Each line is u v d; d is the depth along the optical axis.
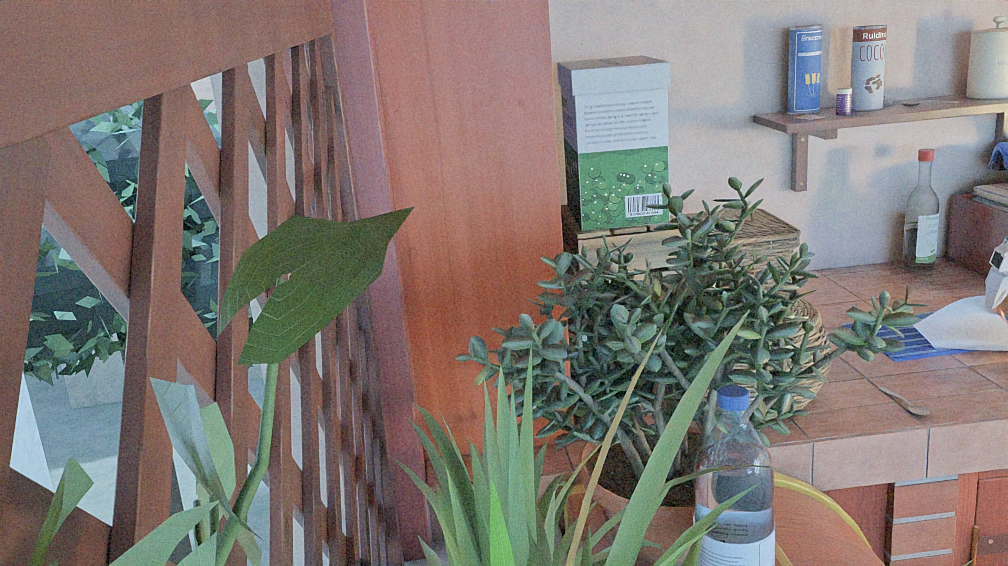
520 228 1.400
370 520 1.070
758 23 2.111
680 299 1.080
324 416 0.771
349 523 0.843
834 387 1.649
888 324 0.982
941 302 2.025
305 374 0.667
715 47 2.115
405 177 1.355
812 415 1.551
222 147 0.484
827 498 1.429
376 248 0.161
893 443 1.481
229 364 0.425
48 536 0.120
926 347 1.783
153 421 0.303
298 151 0.761
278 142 0.635
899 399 1.586
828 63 2.160
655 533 1.133
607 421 1.152
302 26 0.775
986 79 2.083
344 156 1.122
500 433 0.839
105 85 0.263
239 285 0.172
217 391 0.419
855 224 2.292
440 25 1.296
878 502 1.566
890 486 1.553
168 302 0.334
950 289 2.102
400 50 1.300
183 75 0.354
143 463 0.289
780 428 1.089
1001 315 1.832
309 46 0.965
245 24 0.502
